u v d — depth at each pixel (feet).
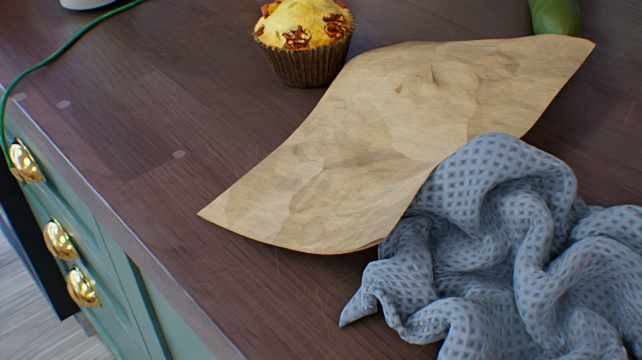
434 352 1.055
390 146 1.357
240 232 1.279
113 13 2.056
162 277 1.282
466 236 1.135
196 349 2.180
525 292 0.973
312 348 1.081
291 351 1.080
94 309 4.091
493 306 1.036
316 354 1.071
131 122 1.613
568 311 0.992
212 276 1.217
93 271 3.265
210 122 1.584
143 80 1.755
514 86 1.394
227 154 1.485
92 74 1.802
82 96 1.722
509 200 1.089
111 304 3.140
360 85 1.508
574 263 0.972
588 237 1.002
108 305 3.246
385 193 1.201
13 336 5.029
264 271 1.215
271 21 1.598
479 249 1.108
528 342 1.037
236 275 1.213
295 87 1.661
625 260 0.970
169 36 1.925
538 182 1.147
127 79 1.766
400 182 1.218
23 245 4.152
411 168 1.272
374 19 1.893
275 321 1.128
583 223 1.081
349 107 1.482
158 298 2.293
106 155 1.522
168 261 1.255
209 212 1.337
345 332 1.098
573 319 0.975
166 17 2.018
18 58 1.906
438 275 1.119
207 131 1.557
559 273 0.969
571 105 1.508
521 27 1.787
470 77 1.424
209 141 1.527
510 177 1.083
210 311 1.156
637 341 0.960
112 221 1.422
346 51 1.639
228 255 1.253
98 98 1.708
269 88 1.672
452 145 1.302
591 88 1.550
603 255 0.982
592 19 1.786
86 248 2.936
